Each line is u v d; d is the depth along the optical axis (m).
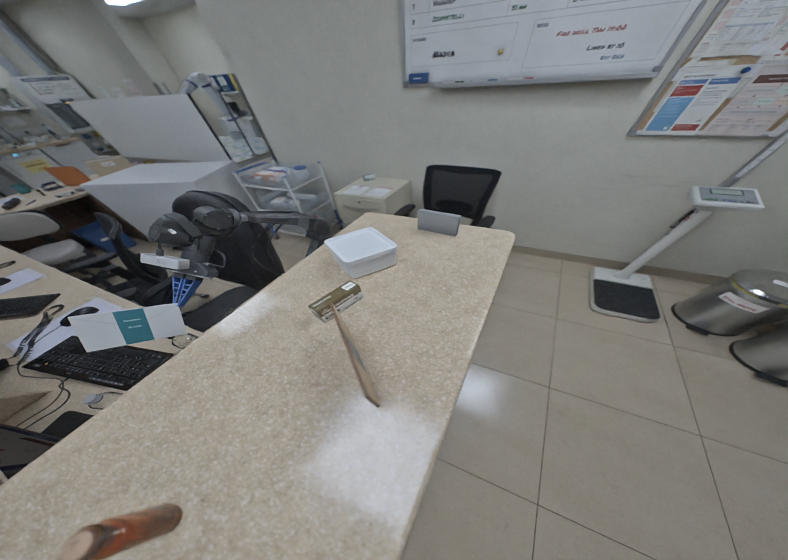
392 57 1.407
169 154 2.767
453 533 0.934
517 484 1.029
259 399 0.341
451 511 0.980
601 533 0.910
